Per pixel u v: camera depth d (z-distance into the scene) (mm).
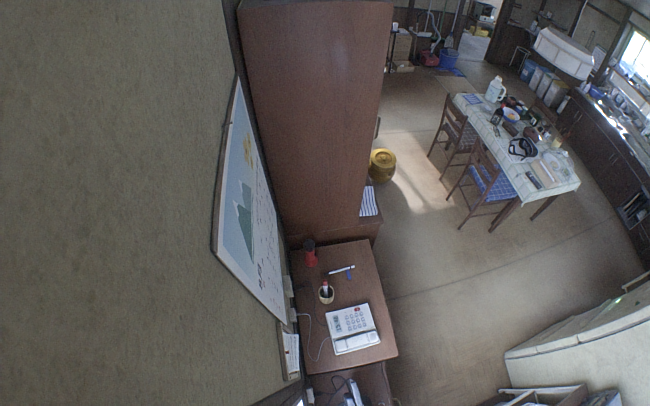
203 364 181
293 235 1246
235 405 214
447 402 1423
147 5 144
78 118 88
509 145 1899
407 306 1890
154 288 144
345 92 680
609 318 787
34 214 59
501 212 2166
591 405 518
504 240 2233
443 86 3835
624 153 2173
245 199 470
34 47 51
